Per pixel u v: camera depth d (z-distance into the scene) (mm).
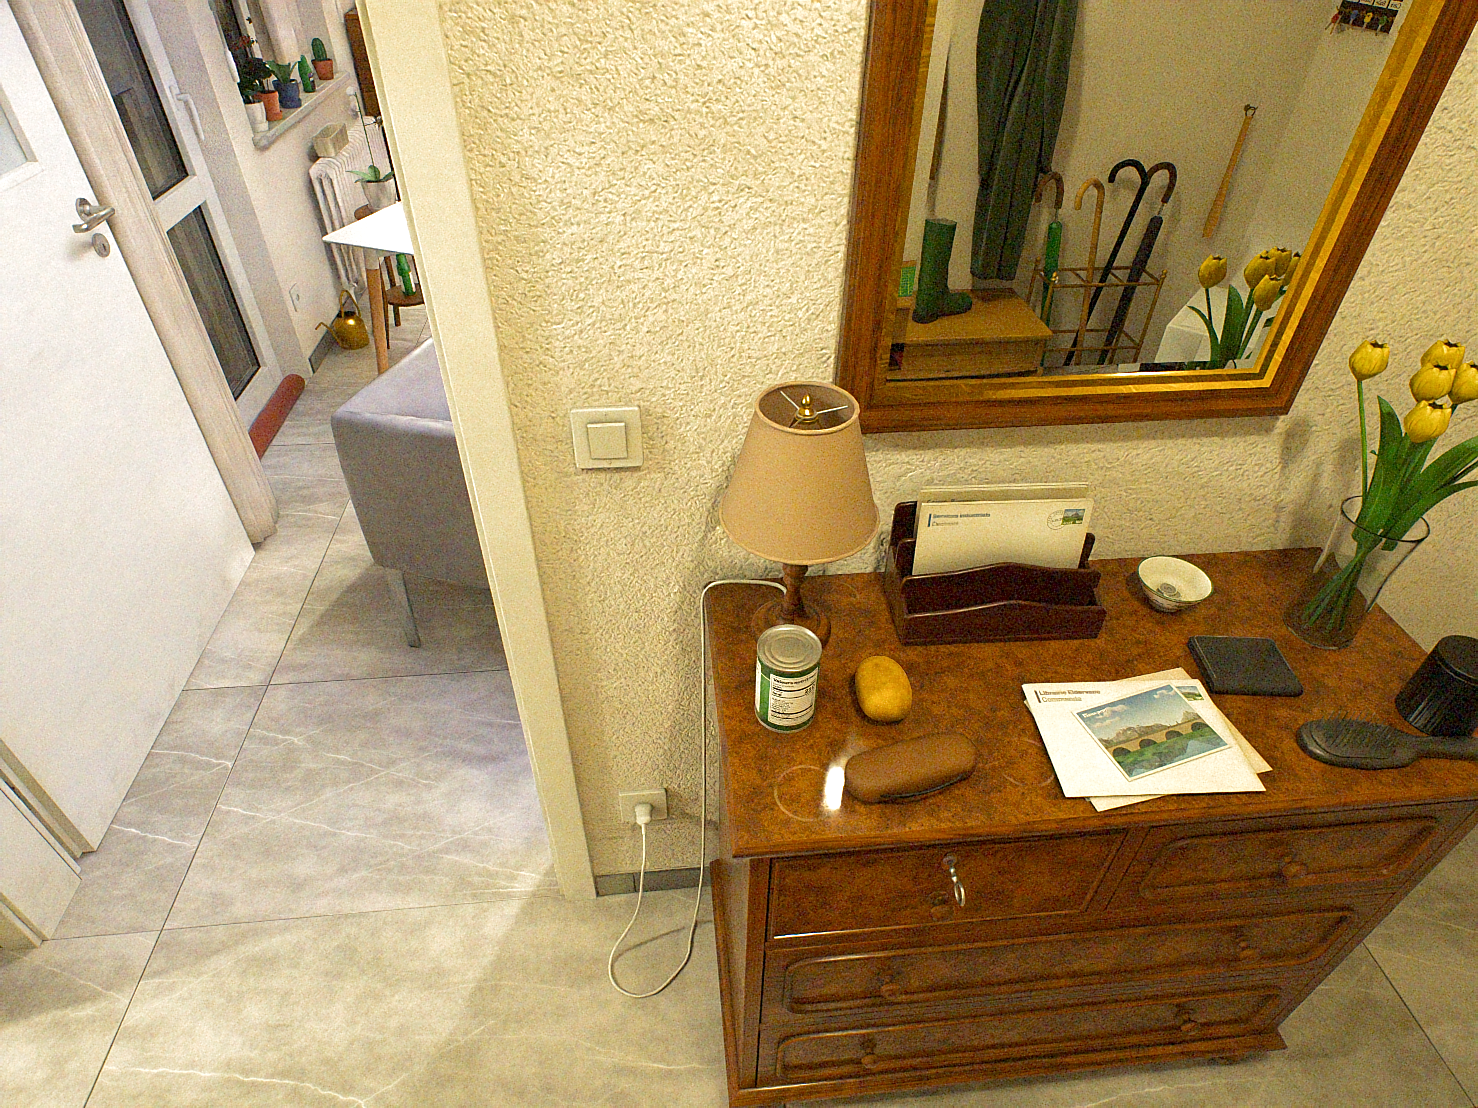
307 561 2598
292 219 3414
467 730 2102
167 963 1654
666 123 866
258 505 2552
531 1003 1603
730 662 1112
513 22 799
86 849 1823
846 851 962
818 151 897
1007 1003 1273
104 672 1889
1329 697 1076
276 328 3371
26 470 1690
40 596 1709
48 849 1696
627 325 998
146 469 2083
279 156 3325
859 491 959
